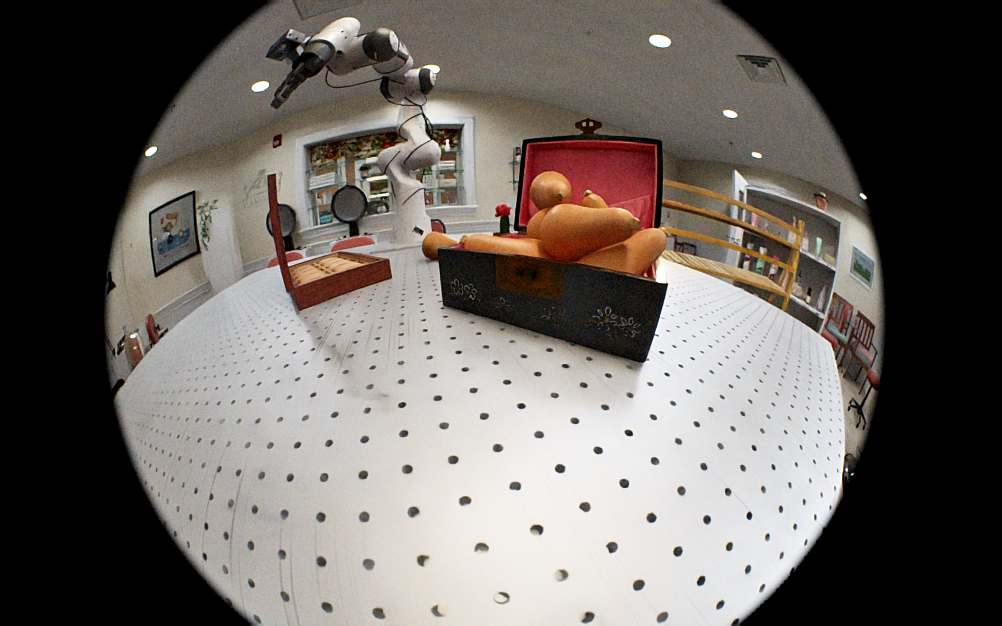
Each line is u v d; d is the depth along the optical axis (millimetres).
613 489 88
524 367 182
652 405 135
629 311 170
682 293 343
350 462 101
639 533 63
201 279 1201
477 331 234
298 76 146
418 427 129
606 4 349
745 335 203
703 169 2734
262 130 1158
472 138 2129
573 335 208
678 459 93
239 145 1071
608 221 183
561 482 96
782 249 817
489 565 61
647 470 93
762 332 205
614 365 178
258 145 1228
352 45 206
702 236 642
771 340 183
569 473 100
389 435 121
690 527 56
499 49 1067
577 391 155
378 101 1608
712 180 2649
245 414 109
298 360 182
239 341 205
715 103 913
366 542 63
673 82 960
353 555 55
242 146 1105
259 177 1419
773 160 1104
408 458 109
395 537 68
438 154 698
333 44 158
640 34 533
